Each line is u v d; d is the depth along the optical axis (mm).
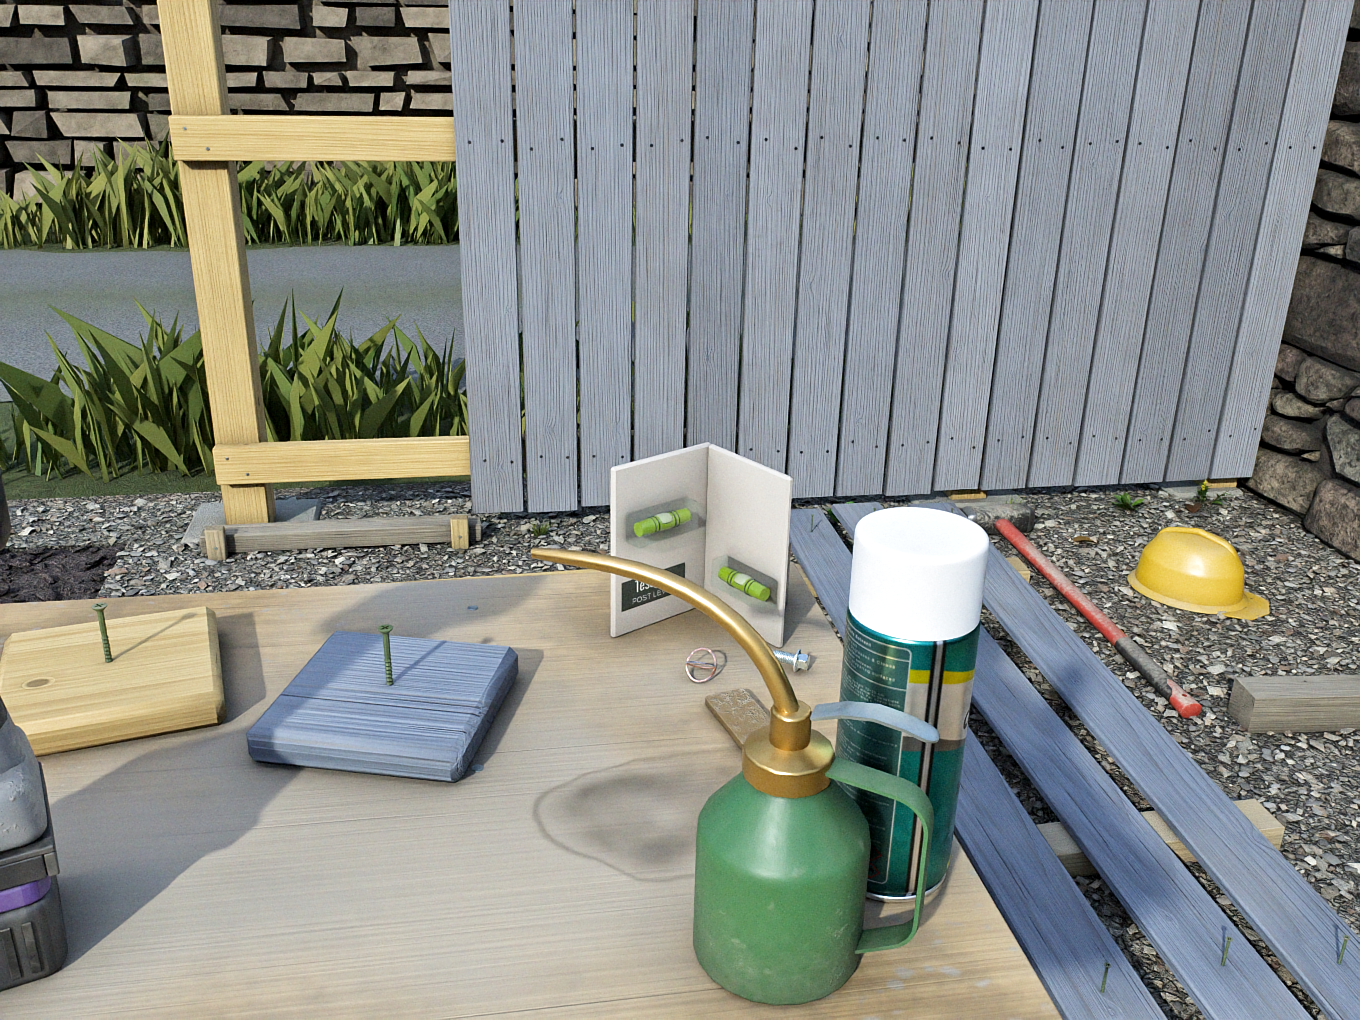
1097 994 1542
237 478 2818
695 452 840
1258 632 2592
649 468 817
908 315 2928
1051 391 3072
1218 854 1803
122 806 661
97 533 2913
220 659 782
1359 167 2895
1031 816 1987
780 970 530
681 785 691
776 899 516
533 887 609
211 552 2777
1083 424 3129
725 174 2726
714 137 2691
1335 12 2825
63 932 550
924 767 572
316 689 730
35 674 738
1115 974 1575
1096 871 1852
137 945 566
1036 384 3058
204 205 2616
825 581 2614
